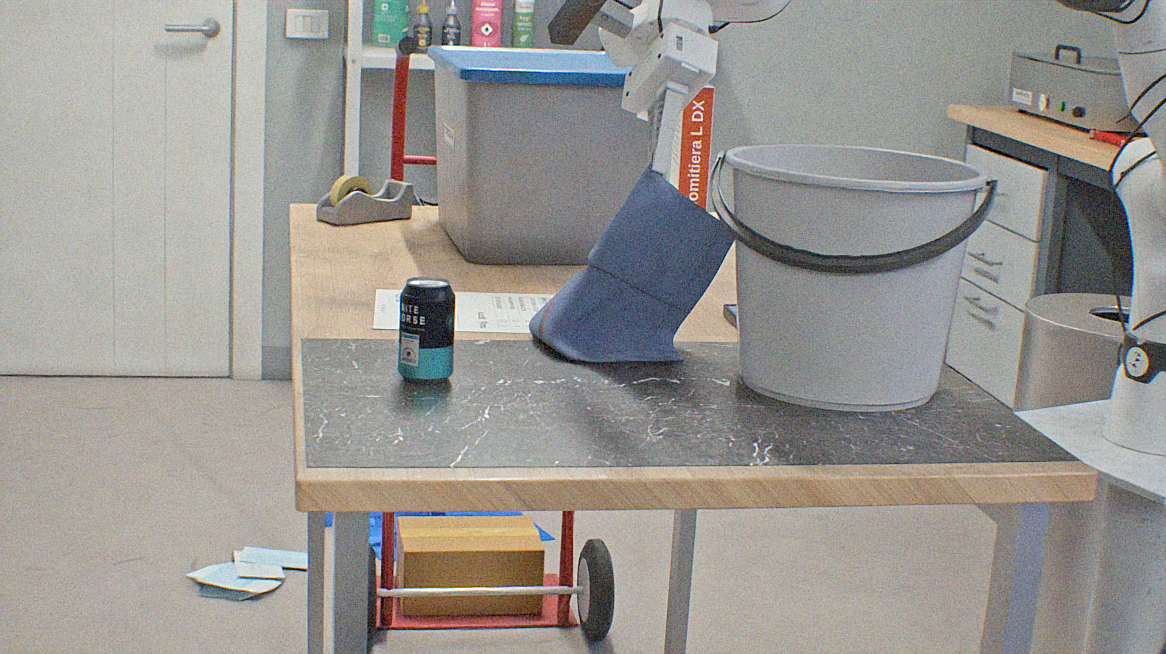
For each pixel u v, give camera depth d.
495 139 2.287
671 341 1.932
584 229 2.350
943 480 1.515
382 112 4.779
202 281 4.806
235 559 3.484
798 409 1.702
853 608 3.438
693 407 1.690
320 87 4.732
